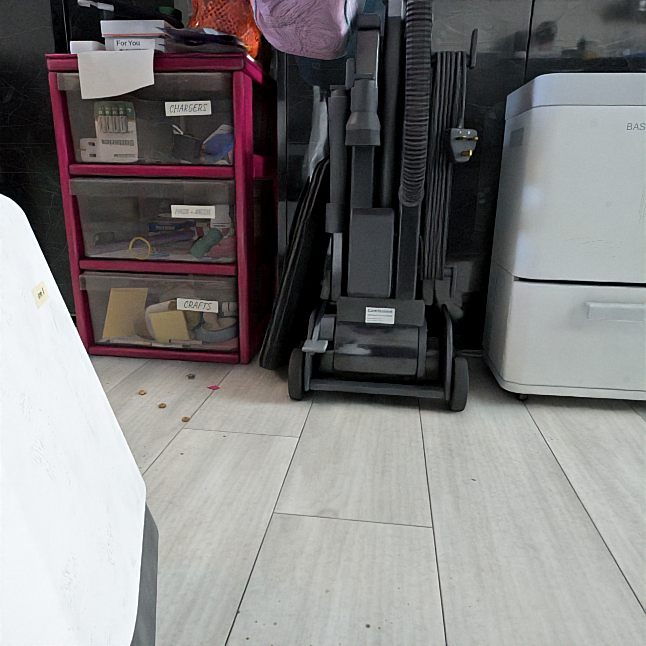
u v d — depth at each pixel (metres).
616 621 0.494
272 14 0.815
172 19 1.087
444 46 1.051
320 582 0.535
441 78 0.834
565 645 0.468
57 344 0.337
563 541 0.602
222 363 1.150
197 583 0.530
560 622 0.492
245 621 0.486
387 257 0.894
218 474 0.724
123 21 1.037
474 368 1.149
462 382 0.888
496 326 1.022
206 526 0.617
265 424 0.872
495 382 1.072
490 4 1.022
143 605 0.386
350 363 0.931
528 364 0.927
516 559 0.572
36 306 0.317
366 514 0.644
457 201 1.127
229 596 0.515
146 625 0.379
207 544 0.587
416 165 0.765
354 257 0.901
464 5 1.028
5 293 0.273
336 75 1.090
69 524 0.271
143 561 0.422
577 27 1.014
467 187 1.117
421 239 0.905
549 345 0.914
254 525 0.620
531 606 0.510
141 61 0.968
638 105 0.802
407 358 0.916
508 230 0.963
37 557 0.225
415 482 0.714
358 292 0.915
